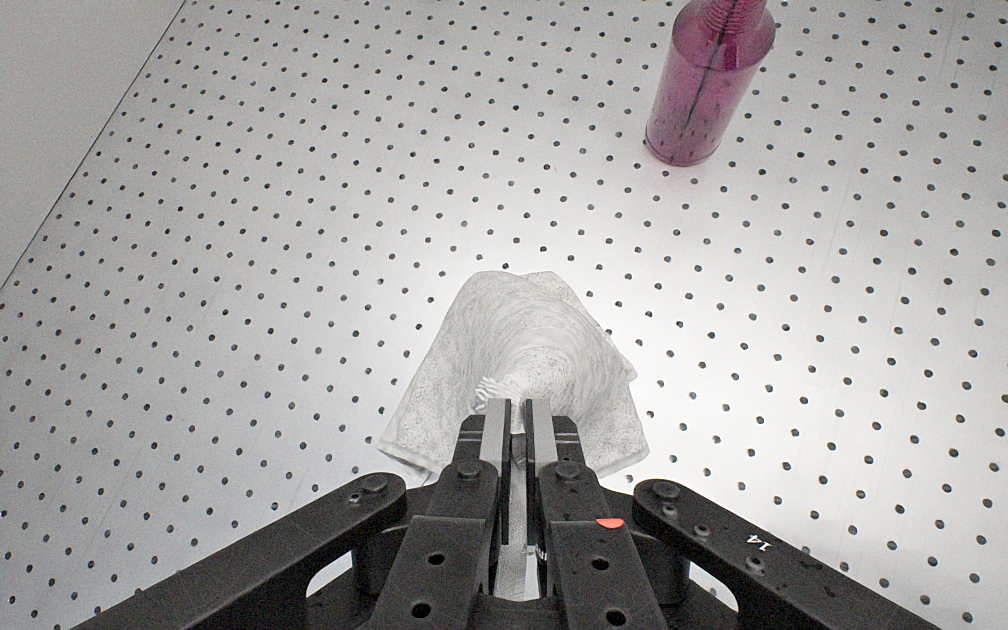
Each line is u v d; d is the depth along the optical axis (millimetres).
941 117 410
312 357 424
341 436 402
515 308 269
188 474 410
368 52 504
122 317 458
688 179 423
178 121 511
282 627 77
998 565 325
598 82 460
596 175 435
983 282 372
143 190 493
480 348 286
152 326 451
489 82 475
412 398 380
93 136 515
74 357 453
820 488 349
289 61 514
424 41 498
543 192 437
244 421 416
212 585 72
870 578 332
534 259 422
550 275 398
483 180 448
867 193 401
